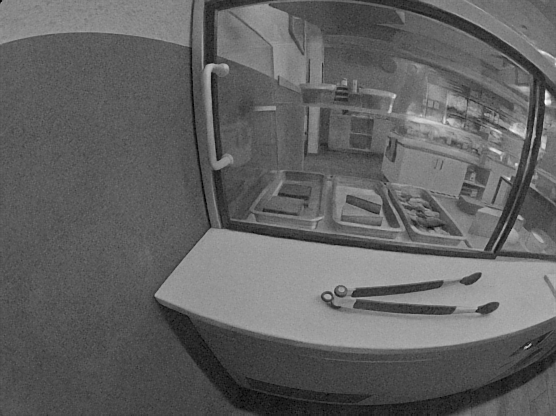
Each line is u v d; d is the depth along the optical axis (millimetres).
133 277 198
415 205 536
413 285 216
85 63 85
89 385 97
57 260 99
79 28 56
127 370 162
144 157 199
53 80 62
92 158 130
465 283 220
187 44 204
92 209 139
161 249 249
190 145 282
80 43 67
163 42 163
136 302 200
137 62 142
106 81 117
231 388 548
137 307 201
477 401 362
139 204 203
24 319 52
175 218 275
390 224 466
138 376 178
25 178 64
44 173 82
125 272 185
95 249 144
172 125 233
